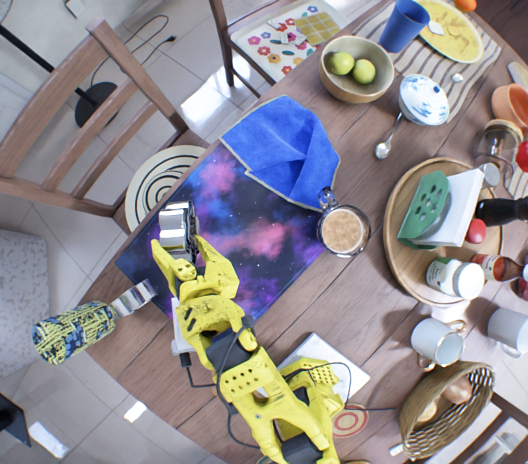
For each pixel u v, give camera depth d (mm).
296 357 439
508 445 946
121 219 761
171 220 303
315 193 453
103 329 410
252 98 1235
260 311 453
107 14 1068
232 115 1231
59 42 970
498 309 450
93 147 1227
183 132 772
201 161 465
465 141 467
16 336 896
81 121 1212
